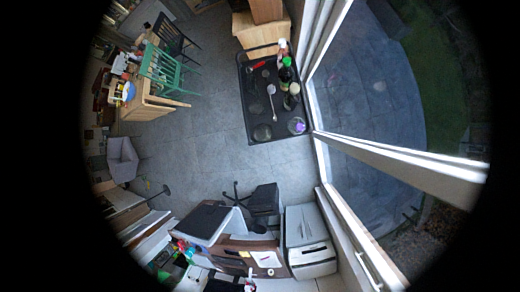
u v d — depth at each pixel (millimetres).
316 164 1237
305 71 1040
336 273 403
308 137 1276
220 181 1220
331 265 410
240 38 594
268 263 457
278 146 1266
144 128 1261
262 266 452
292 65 607
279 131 576
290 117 582
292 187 1224
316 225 780
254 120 580
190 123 1280
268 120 580
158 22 518
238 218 754
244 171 1237
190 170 1223
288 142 1270
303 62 912
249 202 864
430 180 106
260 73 602
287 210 1082
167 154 1234
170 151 1240
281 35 656
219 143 1263
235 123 1284
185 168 1224
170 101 932
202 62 1355
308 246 587
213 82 1328
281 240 748
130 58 430
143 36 621
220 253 458
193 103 1303
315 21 468
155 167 1205
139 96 551
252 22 538
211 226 478
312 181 1231
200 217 543
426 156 145
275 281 411
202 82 1329
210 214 605
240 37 586
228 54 1363
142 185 1148
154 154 1226
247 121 577
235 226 733
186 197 1179
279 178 1233
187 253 369
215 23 1423
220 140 1266
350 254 335
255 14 452
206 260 421
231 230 730
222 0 1390
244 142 1267
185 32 1422
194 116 1288
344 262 347
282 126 578
